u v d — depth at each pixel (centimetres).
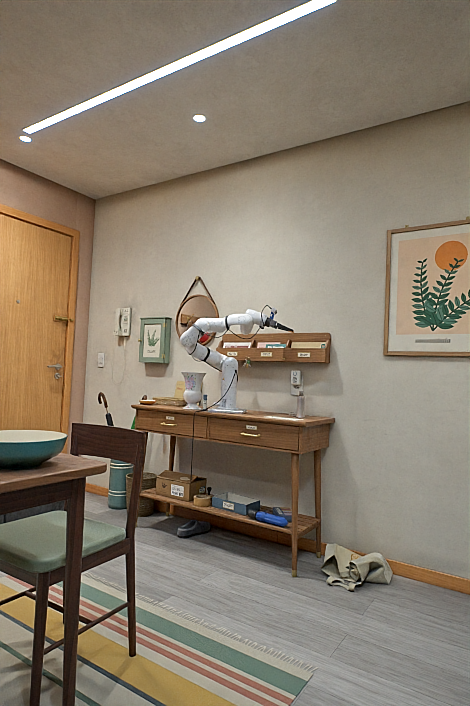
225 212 321.0
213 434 267.0
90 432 182.7
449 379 236.0
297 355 275.4
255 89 233.5
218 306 319.6
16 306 340.1
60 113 263.1
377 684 154.9
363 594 219.9
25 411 347.3
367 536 254.2
